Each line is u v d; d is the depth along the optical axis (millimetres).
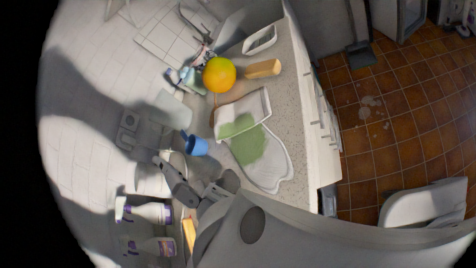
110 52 314
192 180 350
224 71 361
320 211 781
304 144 236
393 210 392
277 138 266
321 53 1391
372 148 869
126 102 382
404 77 894
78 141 150
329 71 1329
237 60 473
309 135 257
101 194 174
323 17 1033
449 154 466
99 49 258
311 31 1166
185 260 226
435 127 616
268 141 271
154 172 319
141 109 442
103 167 228
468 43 421
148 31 491
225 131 331
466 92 450
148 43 493
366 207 708
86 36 176
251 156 275
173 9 637
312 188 206
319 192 857
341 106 1132
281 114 286
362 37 1165
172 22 631
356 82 1136
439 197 263
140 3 430
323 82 1317
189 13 756
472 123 356
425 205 299
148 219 249
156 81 530
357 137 964
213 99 451
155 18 525
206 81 361
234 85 416
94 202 128
